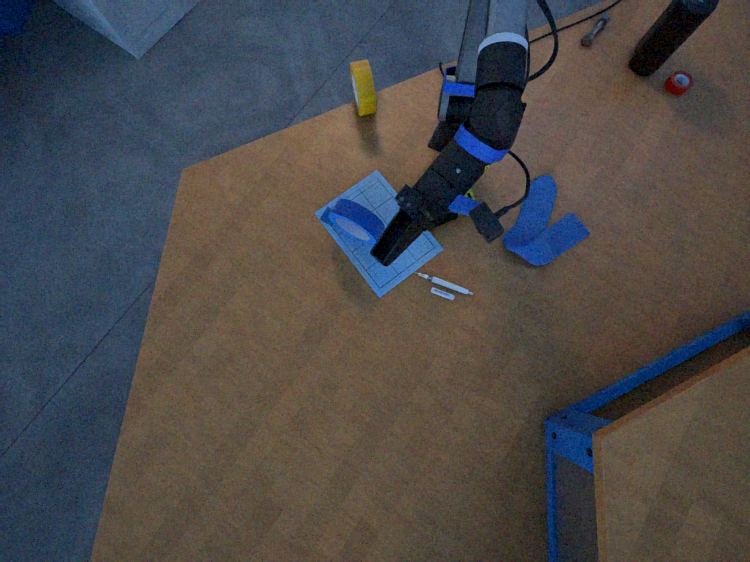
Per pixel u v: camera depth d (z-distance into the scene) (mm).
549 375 720
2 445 1484
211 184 813
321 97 1892
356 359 724
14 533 1409
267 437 689
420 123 854
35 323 1602
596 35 920
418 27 2005
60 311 1616
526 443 690
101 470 1465
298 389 710
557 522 634
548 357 728
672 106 871
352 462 679
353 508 661
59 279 1651
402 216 452
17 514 1425
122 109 1865
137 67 1927
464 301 754
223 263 769
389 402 705
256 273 765
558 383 716
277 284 759
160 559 640
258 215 796
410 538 651
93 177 1773
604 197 813
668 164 834
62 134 1828
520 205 807
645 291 762
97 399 1529
